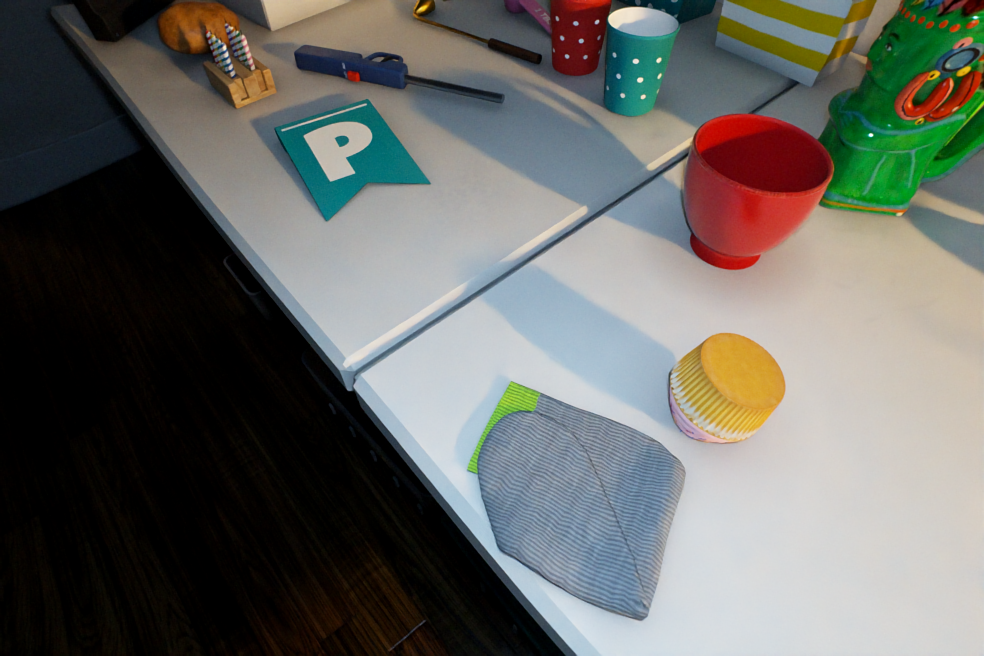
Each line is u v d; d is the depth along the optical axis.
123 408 1.238
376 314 0.432
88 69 1.667
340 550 1.030
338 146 0.561
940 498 0.324
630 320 0.420
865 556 0.304
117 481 1.124
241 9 0.800
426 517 1.065
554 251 0.471
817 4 0.579
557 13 0.608
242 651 0.919
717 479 0.339
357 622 0.950
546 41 0.716
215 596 0.979
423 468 0.357
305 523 1.064
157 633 0.939
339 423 1.200
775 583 0.298
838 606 0.289
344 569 1.008
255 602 0.972
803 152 0.417
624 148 0.561
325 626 0.946
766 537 0.315
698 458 0.348
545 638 0.701
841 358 0.391
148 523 1.067
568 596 0.300
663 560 0.310
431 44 0.720
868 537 0.311
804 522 0.319
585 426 0.360
